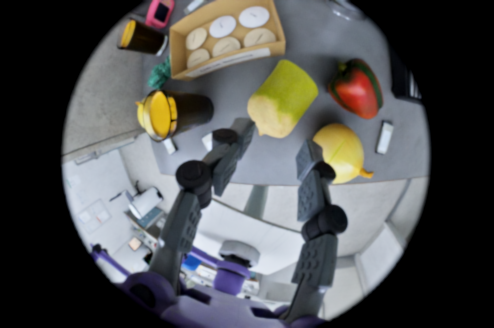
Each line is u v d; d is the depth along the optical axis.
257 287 1.111
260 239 0.306
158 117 0.144
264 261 0.365
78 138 0.110
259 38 0.144
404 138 0.122
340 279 1.080
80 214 0.914
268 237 0.293
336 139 0.122
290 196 1.278
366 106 0.100
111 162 1.904
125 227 1.986
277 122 0.136
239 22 0.144
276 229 0.273
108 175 1.797
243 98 0.204
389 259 0.599
